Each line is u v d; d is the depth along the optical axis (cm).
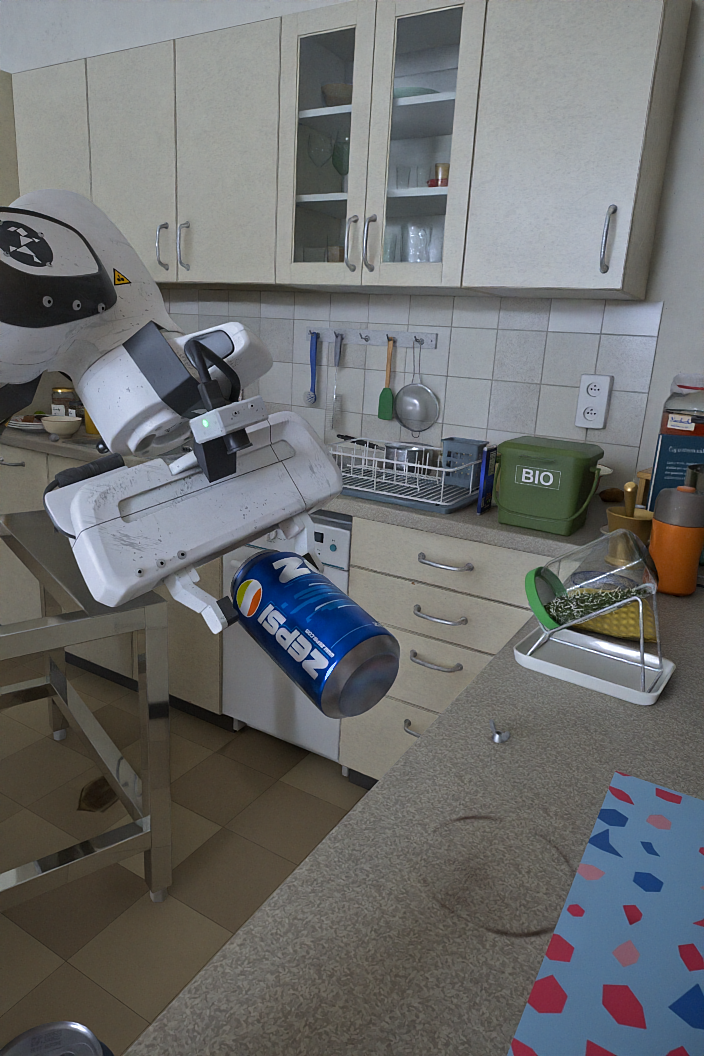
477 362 214.3
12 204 46.0
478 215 172.3
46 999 137.8
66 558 165.5
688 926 51.9
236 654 214.1
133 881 168.1
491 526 161.8
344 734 197.8
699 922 52.3
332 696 39.5
